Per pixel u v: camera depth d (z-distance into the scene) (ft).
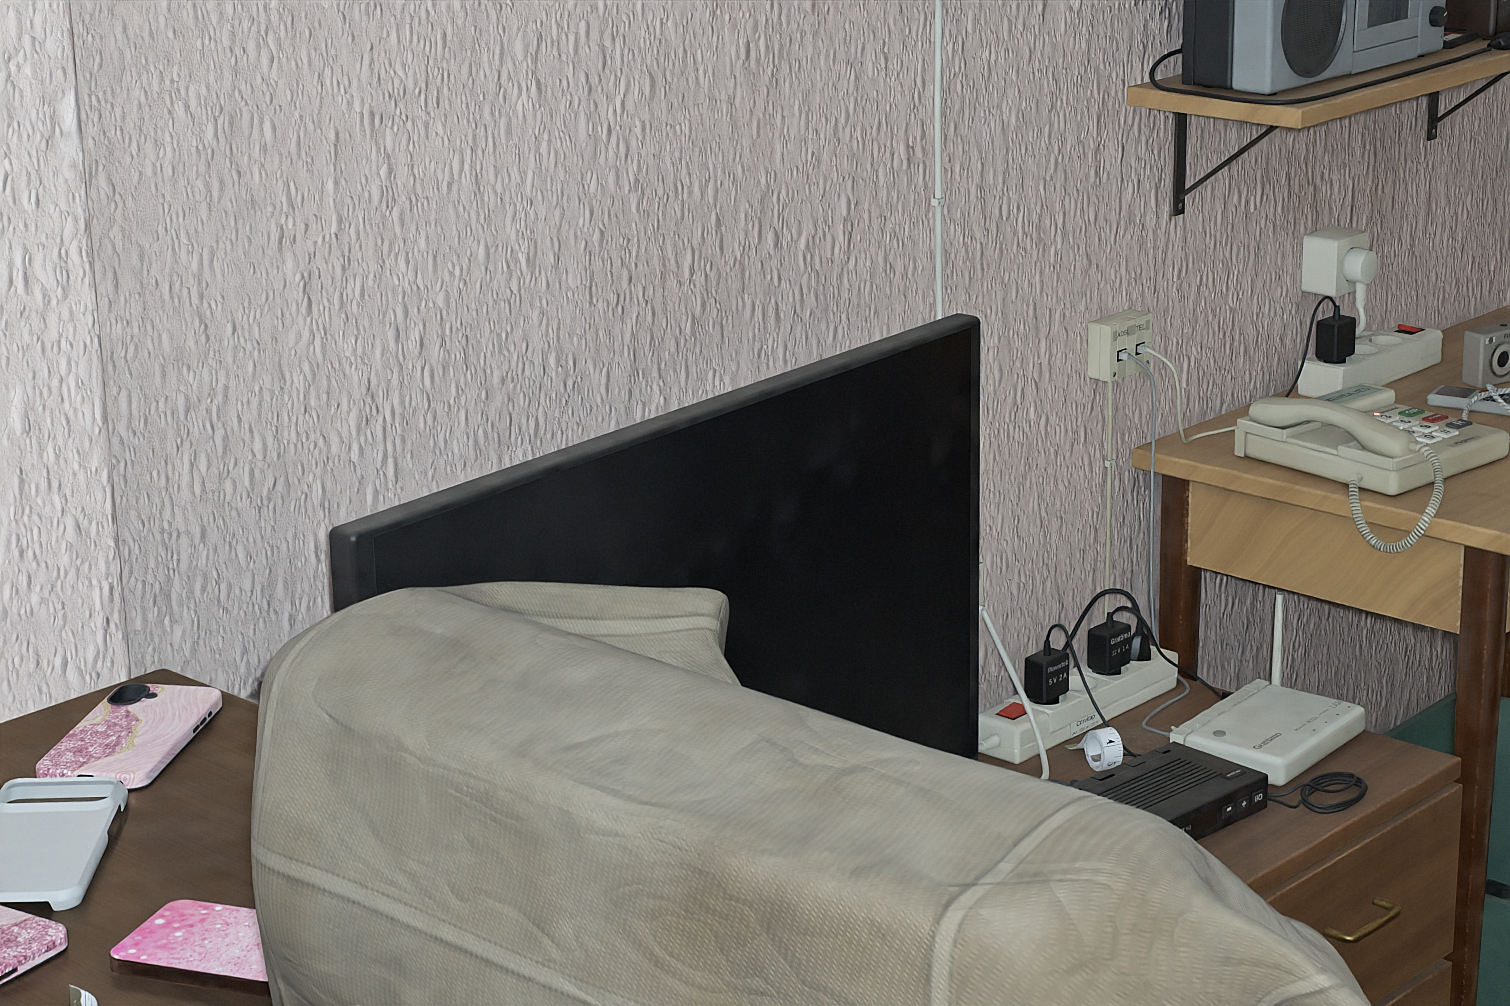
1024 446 9.905
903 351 8.146
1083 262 9.942
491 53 7.810
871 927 3.834
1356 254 10.866
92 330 6.580
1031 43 9.497
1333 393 10.267
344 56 7.450
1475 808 9.735
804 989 3.925
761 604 7.866
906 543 8.328
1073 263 9.902
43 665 6.663
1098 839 3.865
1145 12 9.918
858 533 8.143
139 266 7.118
